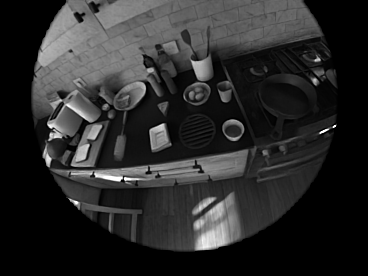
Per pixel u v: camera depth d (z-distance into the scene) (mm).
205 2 664
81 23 397
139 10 391
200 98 723
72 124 884
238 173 1015
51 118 835
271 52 804
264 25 759
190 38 759
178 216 1136
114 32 749
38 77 917
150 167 744
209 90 733
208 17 723
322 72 623
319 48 720
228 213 1041
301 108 509
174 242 986
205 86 774
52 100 1036
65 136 887
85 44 782
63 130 830
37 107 1195
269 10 692
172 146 629
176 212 1163
